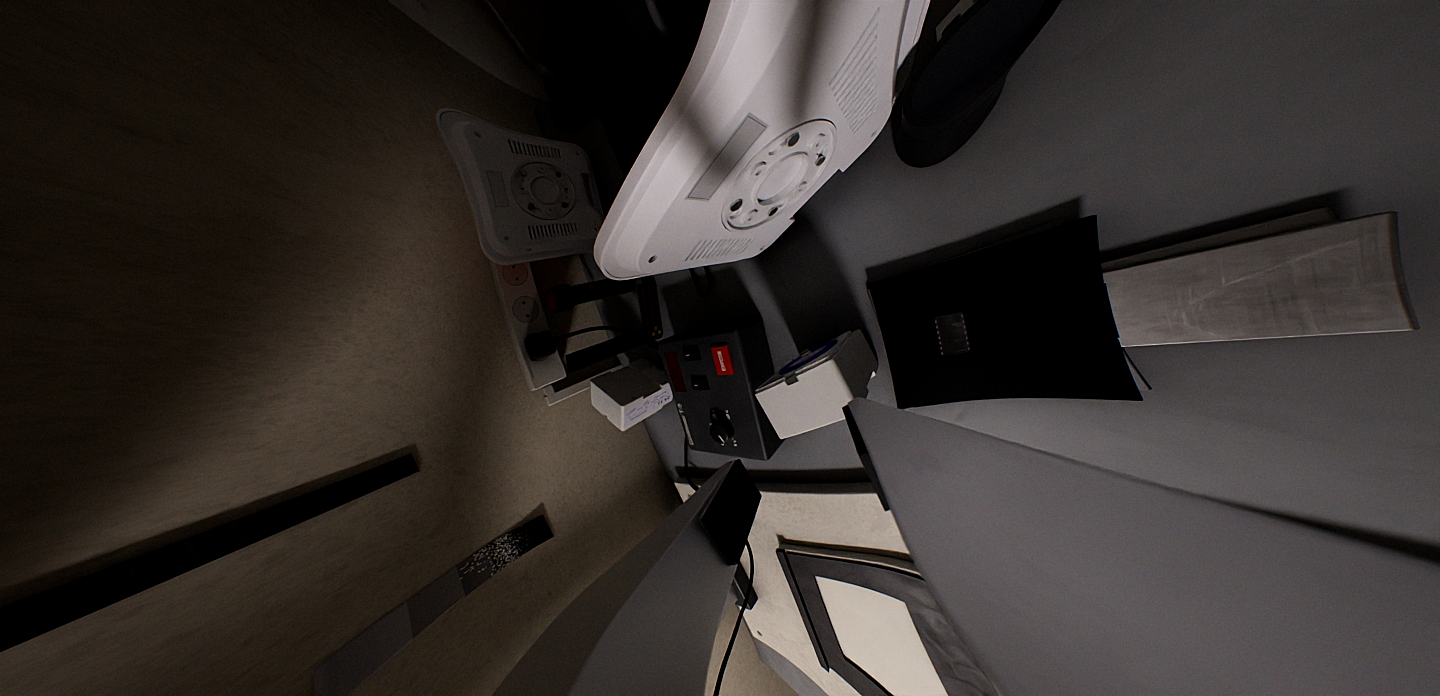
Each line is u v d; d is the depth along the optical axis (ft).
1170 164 0.502
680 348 1.138
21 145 0.830
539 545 1.187
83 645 0.744
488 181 0.977
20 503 0.738
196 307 0.831
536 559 1.158
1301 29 0.470
